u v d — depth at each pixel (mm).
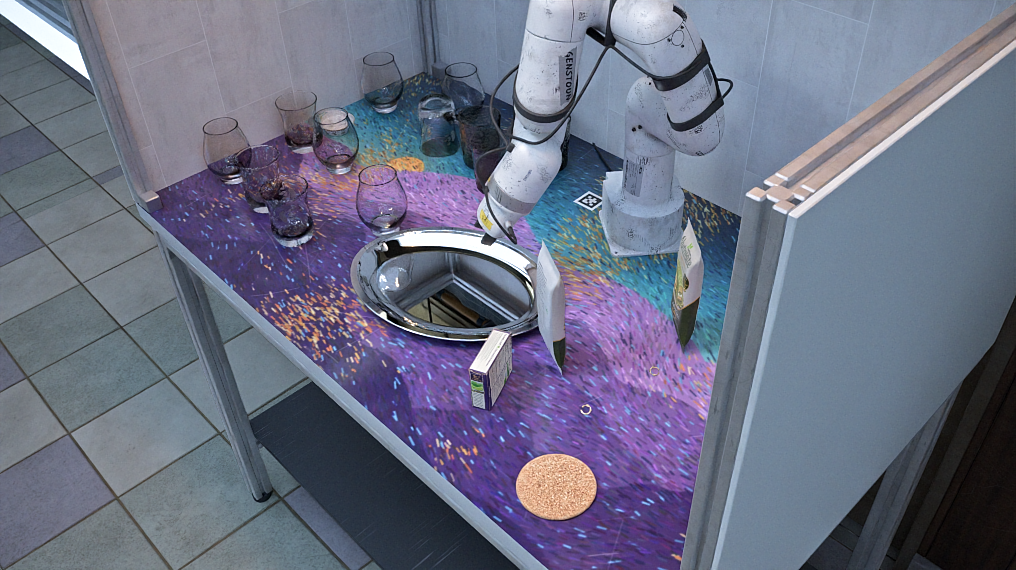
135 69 1500
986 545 1712
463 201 1575
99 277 2881
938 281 829
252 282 1424
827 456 836
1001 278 1061
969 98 635
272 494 2194
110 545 2093
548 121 1173
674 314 1269
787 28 1269
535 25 1120
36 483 2241
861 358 756
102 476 2258
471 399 1214
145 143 1577
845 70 1232
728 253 1436
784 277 535
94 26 1389
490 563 1760
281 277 1431
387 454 1981
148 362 2569
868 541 1579
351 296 1388
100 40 1406
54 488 2228
